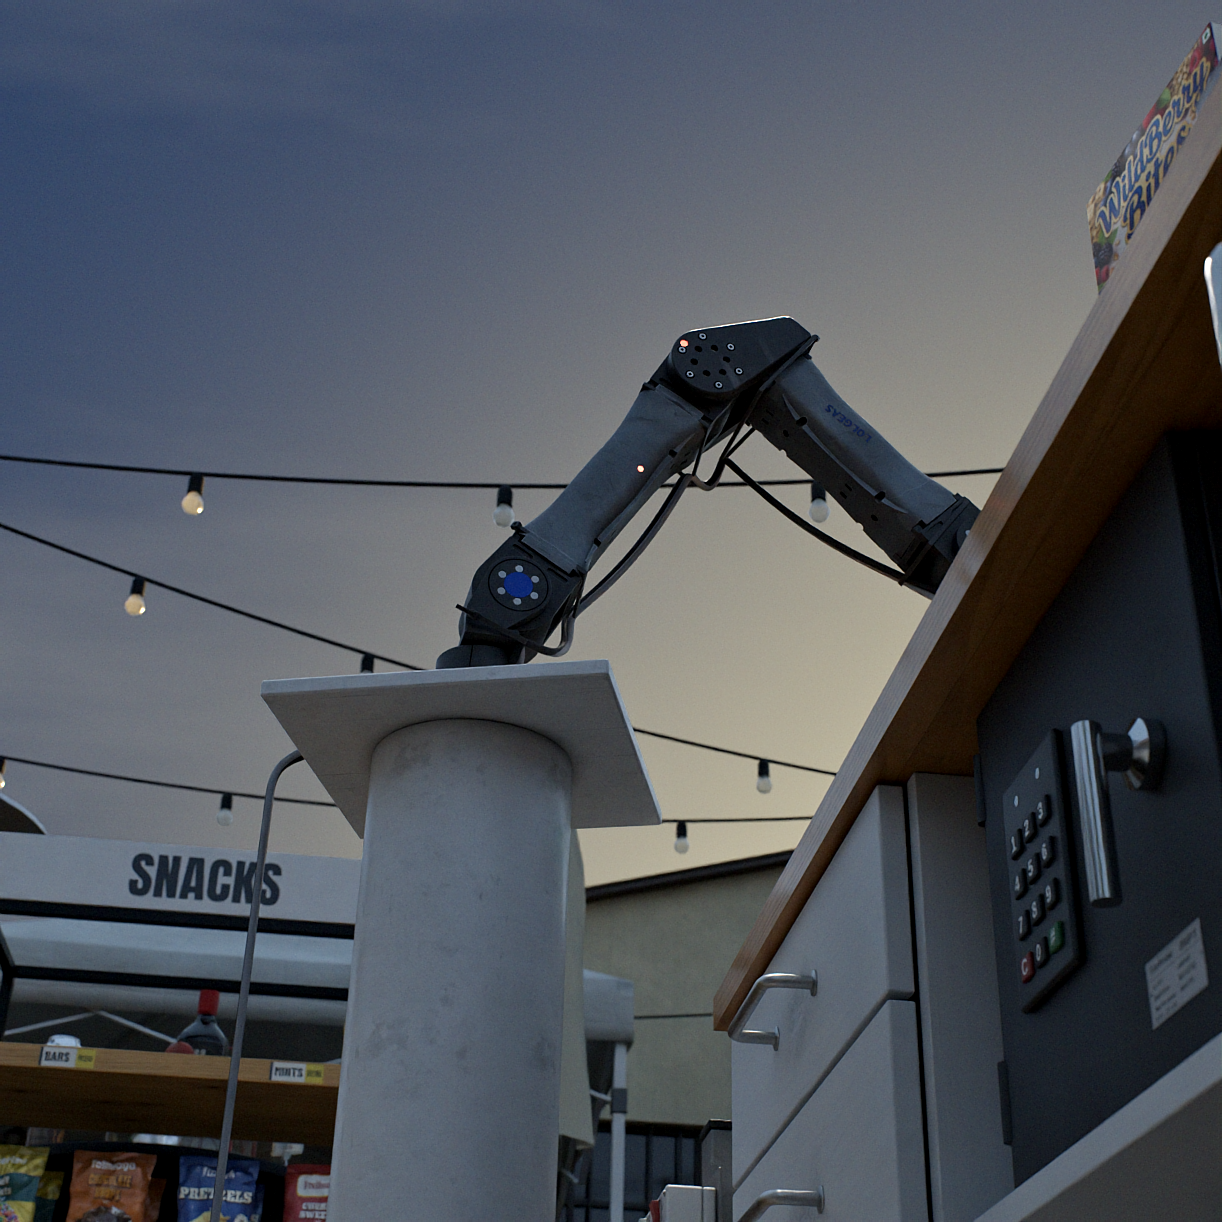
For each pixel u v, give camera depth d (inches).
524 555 52.72
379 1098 43.45
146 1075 116.95
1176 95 38.99
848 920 49.56
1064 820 37.74
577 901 171.49
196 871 125.78
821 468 58.12
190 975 207.31
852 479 57.33
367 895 46.91
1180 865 32.34
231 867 126.24
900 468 57.41
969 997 44.72
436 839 46.37
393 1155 42.55
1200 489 34.18
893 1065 44.21
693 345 57.09
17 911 123.07
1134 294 31.83
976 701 44.33
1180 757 32.75
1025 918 39.04
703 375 56.60
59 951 206.77
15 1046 116.62
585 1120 159.63
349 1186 42.90
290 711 47.98
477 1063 43.59
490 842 46.41
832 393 58.28
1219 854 30.85
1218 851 30.90
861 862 48.73
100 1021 251.07
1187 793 32.32
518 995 44.89
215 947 219.55
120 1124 127.47
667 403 56.37
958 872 46.33
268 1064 118.08
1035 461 36.25
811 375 58.31
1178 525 33.75
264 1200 137.31
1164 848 33.08
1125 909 34.59
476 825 46.54
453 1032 43.84
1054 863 37.85
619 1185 202.42
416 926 45.31
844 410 58.05
